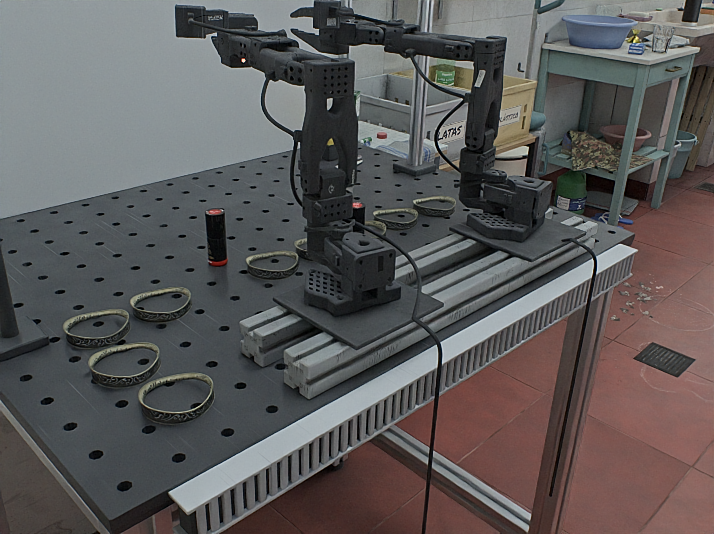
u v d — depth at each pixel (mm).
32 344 763
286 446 645
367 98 2205
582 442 1984
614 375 2285
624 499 1792
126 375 731
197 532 594
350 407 700
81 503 646
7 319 756
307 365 687
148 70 1173
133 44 1140
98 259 971
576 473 1872
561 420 1266
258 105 1353
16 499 1392
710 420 2090
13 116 1048
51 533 1481
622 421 2074
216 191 1221
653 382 2256
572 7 3375
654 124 3597
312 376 693
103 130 1153
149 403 691
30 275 923
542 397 2167
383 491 1792
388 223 1090
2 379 718
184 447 636
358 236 773
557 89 3527
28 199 1106
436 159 1976
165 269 950
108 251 995
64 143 1116
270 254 988
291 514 1714
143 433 651
